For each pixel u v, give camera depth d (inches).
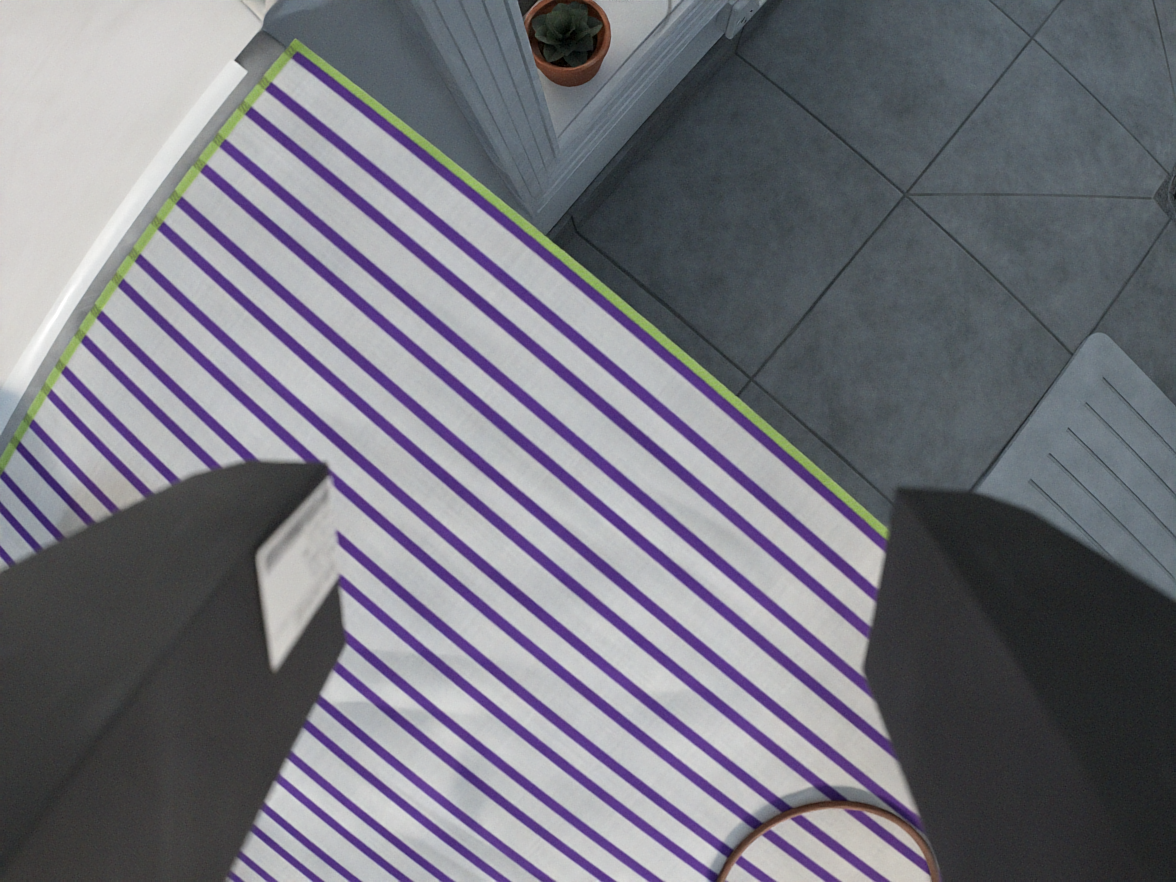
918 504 3.56
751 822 10.35
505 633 10.28
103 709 2.07
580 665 10.28
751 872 10.40
